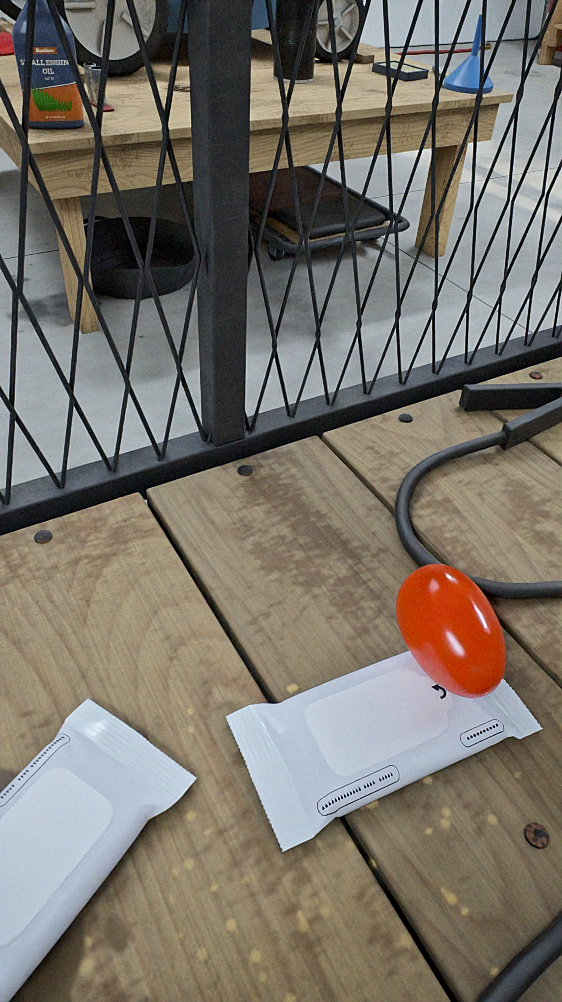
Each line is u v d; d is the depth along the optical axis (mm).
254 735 353
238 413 513
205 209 410
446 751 344
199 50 357
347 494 505
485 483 521
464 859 320
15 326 397
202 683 383
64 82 1233
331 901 304
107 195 2193
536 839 326
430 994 281
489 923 301
